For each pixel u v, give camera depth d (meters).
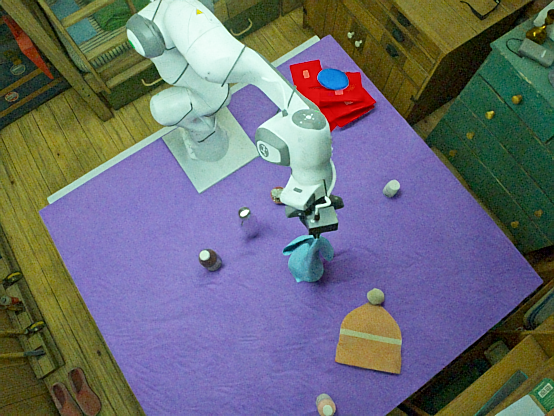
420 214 1.492
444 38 1.706
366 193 1.519
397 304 1.397
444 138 2.252
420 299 1.401
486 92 1.780
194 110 1.209
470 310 1.387
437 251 1.450
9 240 2.345
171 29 0.838
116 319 1.393
